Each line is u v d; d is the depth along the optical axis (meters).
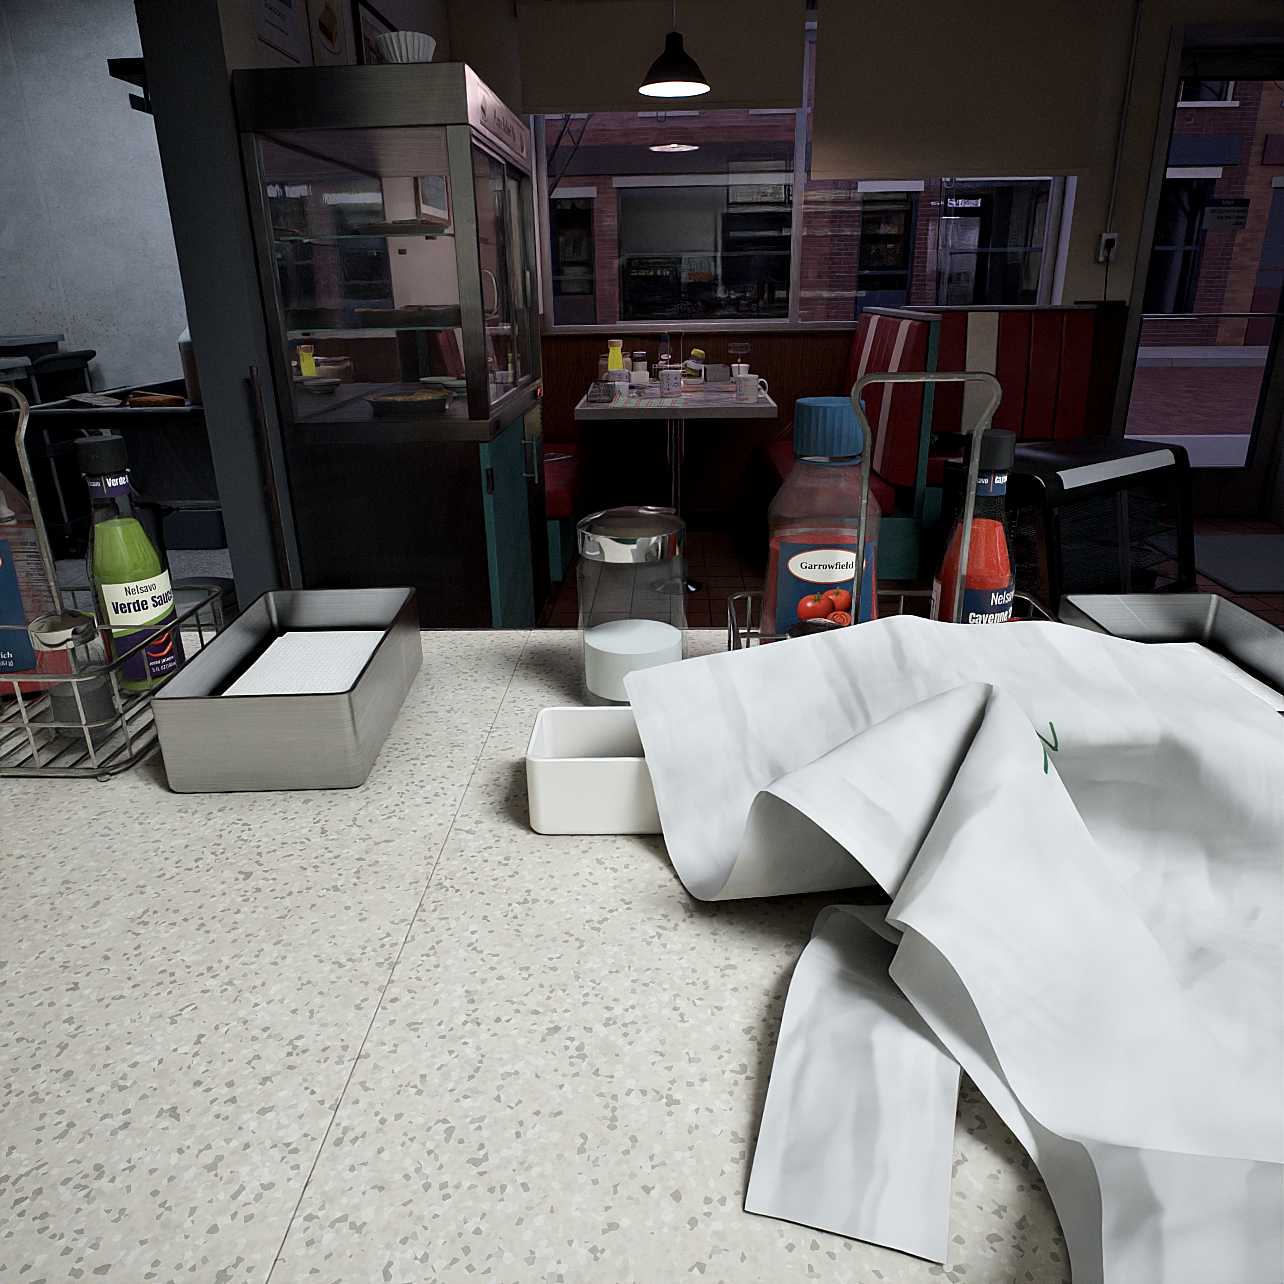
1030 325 4.145
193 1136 0.308
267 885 0.439
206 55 1.866
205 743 0.508
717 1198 0.284
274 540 2.234
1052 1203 0.280
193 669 0.551
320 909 0.421
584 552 0.576
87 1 3.915
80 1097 0.323
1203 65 4.022
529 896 0.428
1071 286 4.183
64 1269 0.265
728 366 4.367
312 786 0.520
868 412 3.778
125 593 0.606
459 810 0.500
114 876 0.447
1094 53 3.800
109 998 0.369
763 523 4.619
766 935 0.400
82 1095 0.324
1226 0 3.763
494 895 0.429
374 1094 0.324
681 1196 0.285
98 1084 0.329
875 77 3.863
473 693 0.643
